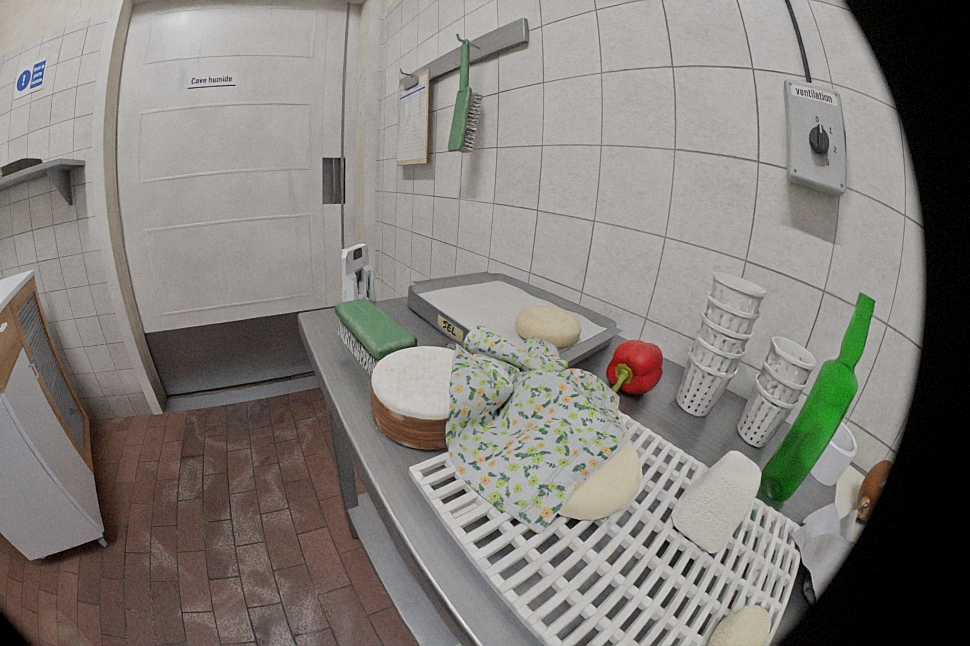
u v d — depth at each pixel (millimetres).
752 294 195
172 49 890
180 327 1303
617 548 144
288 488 975
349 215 1564
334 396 345
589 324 499
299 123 1302
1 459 220
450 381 277
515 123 656
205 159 1153
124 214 1029
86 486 542
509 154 694
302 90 1253
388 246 1426
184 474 920
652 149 385
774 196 209
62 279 829
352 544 780
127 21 690
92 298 932
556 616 105
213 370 1444
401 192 1240
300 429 1297
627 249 466
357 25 1241
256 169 1278
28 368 465
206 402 1374
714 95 255
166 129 1018
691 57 263
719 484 109
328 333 496
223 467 1009
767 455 154
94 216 861
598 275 529
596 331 472
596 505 152
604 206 496
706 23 209
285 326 1576
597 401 280
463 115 697
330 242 1561
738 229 275
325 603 561
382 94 1285
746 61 179
